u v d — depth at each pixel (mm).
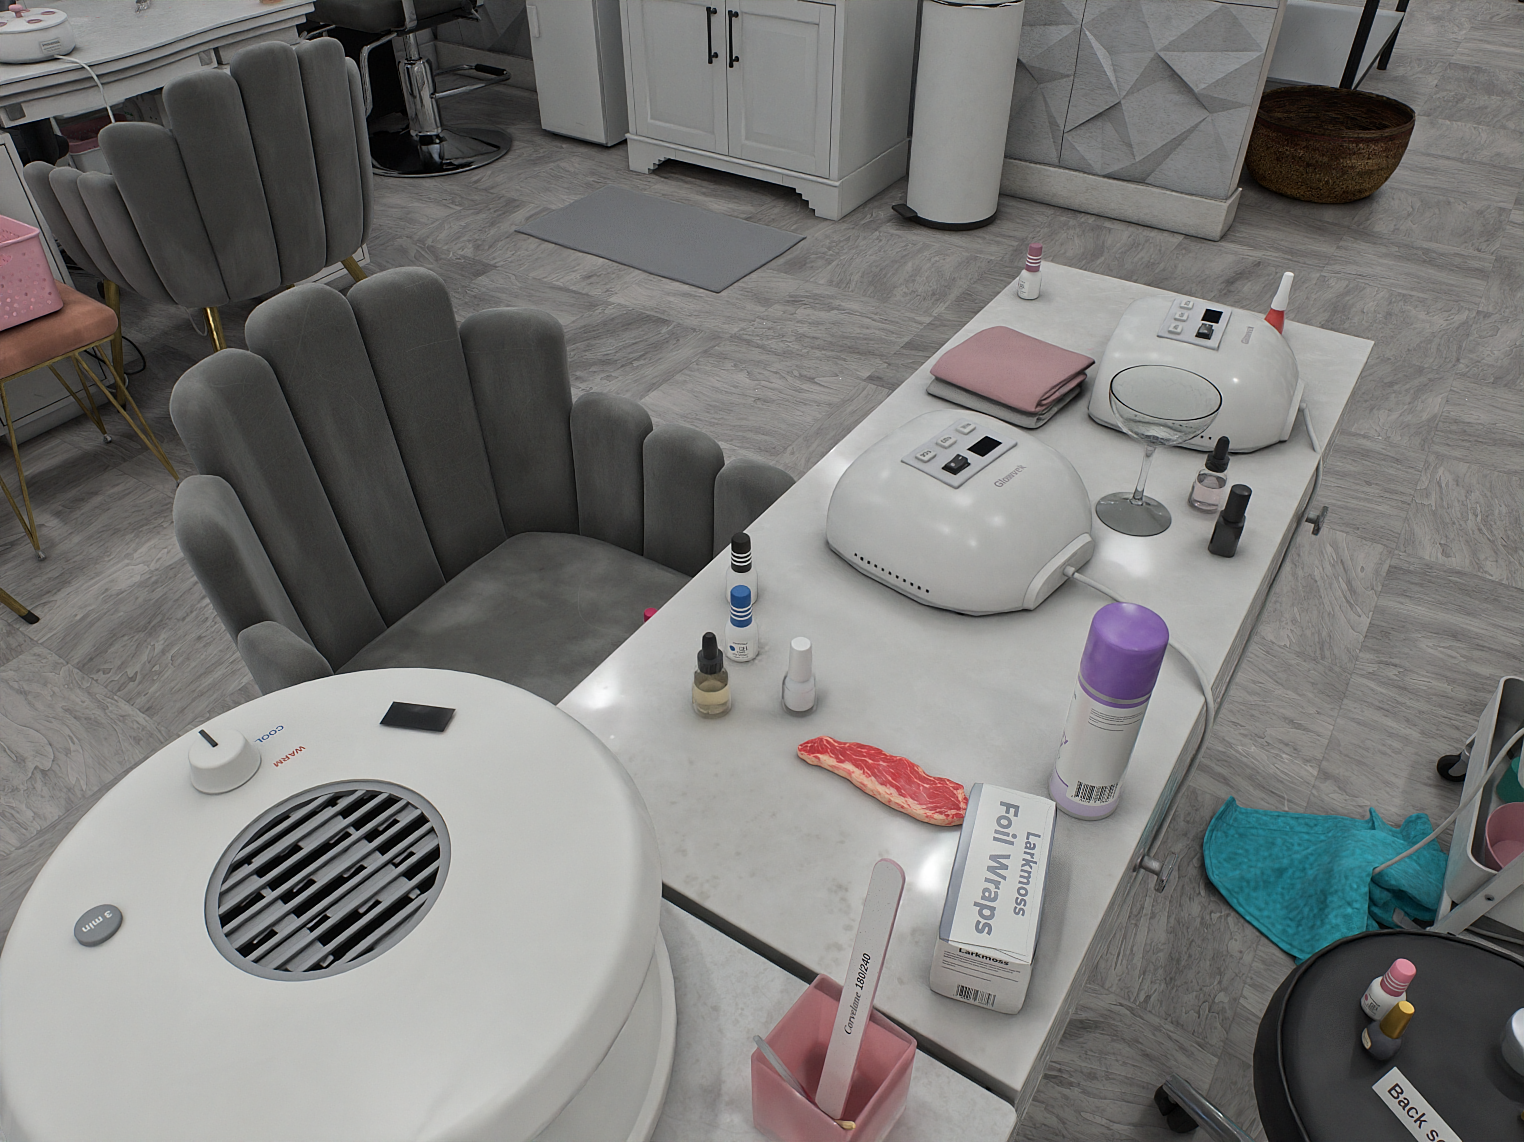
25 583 2223
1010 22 3153
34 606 2170
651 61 3656
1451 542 2292
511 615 1427
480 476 1521
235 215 2169
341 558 1371
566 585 1470
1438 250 3380
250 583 1149
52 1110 494
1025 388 1233
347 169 2327
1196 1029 1495
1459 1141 898
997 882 717
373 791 625
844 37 3241
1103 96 3400
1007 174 3691
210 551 1105
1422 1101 923
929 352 2918
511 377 1462
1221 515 1057
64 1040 517
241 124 2081
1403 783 1812
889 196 3738
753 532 1101
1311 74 3983
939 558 980
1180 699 924
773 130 3538
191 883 576
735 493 1412
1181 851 1714
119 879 582
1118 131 3437
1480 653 2042
